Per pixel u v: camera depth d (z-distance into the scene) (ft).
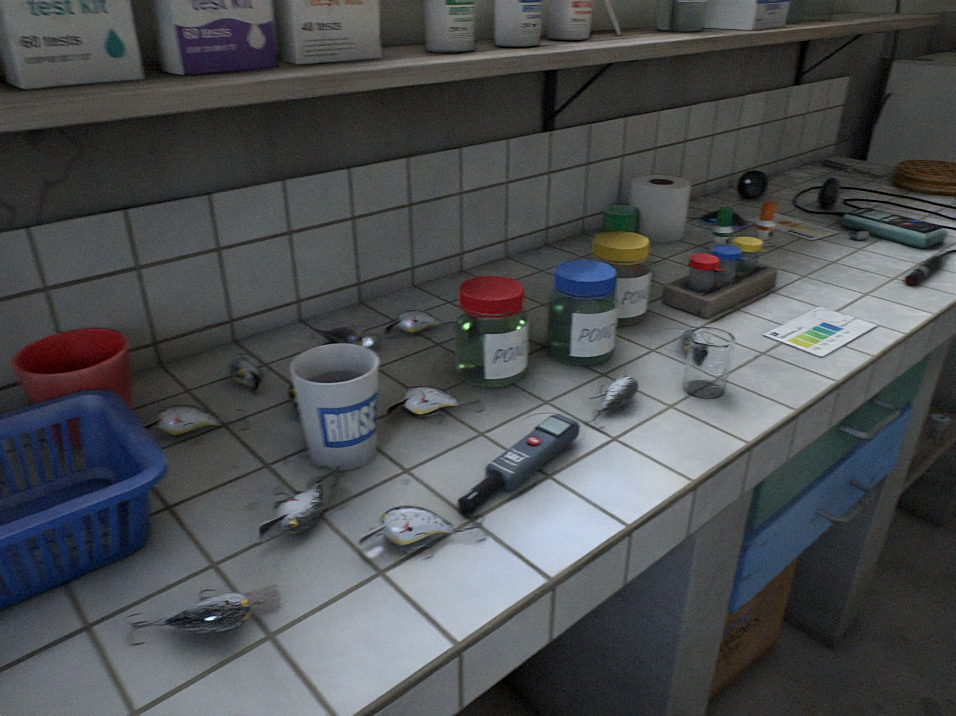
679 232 4.458
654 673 3.339
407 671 1.730
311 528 2.174
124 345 2.533
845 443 3.610
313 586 1.969
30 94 2.027
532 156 4.081
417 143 3.583
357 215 3.462
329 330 3.368
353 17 2.707
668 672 3.264
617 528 2.172
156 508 2.256
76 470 2.428
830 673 5.043
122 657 1.767
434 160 3.646
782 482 3.208
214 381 2.952
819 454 3.407
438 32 2.968
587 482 2.367
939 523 6.348
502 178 3.990
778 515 3.375
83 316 2.808
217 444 2.560
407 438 2.591
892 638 5.306
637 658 3.398
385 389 2.894
